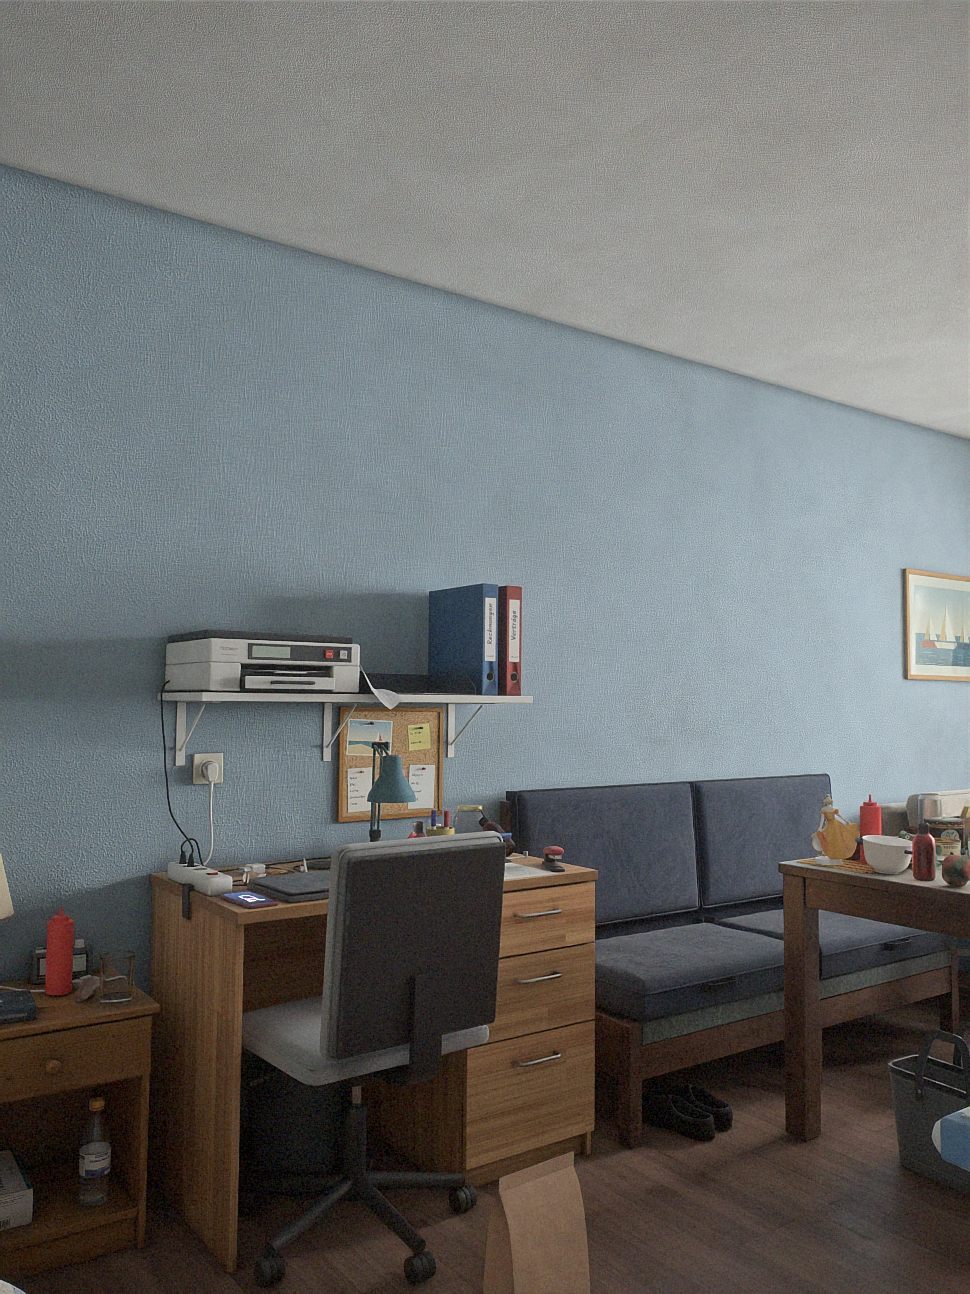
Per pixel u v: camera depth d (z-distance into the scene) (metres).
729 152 2.418
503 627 2.958
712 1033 2.924
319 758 2.920
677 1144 2.756
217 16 1.951
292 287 2.936
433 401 3.201
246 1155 2.669
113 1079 2.179
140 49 2.052
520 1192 1.839
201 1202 2.254
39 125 2.327
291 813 2.863
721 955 3.071
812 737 4.219
